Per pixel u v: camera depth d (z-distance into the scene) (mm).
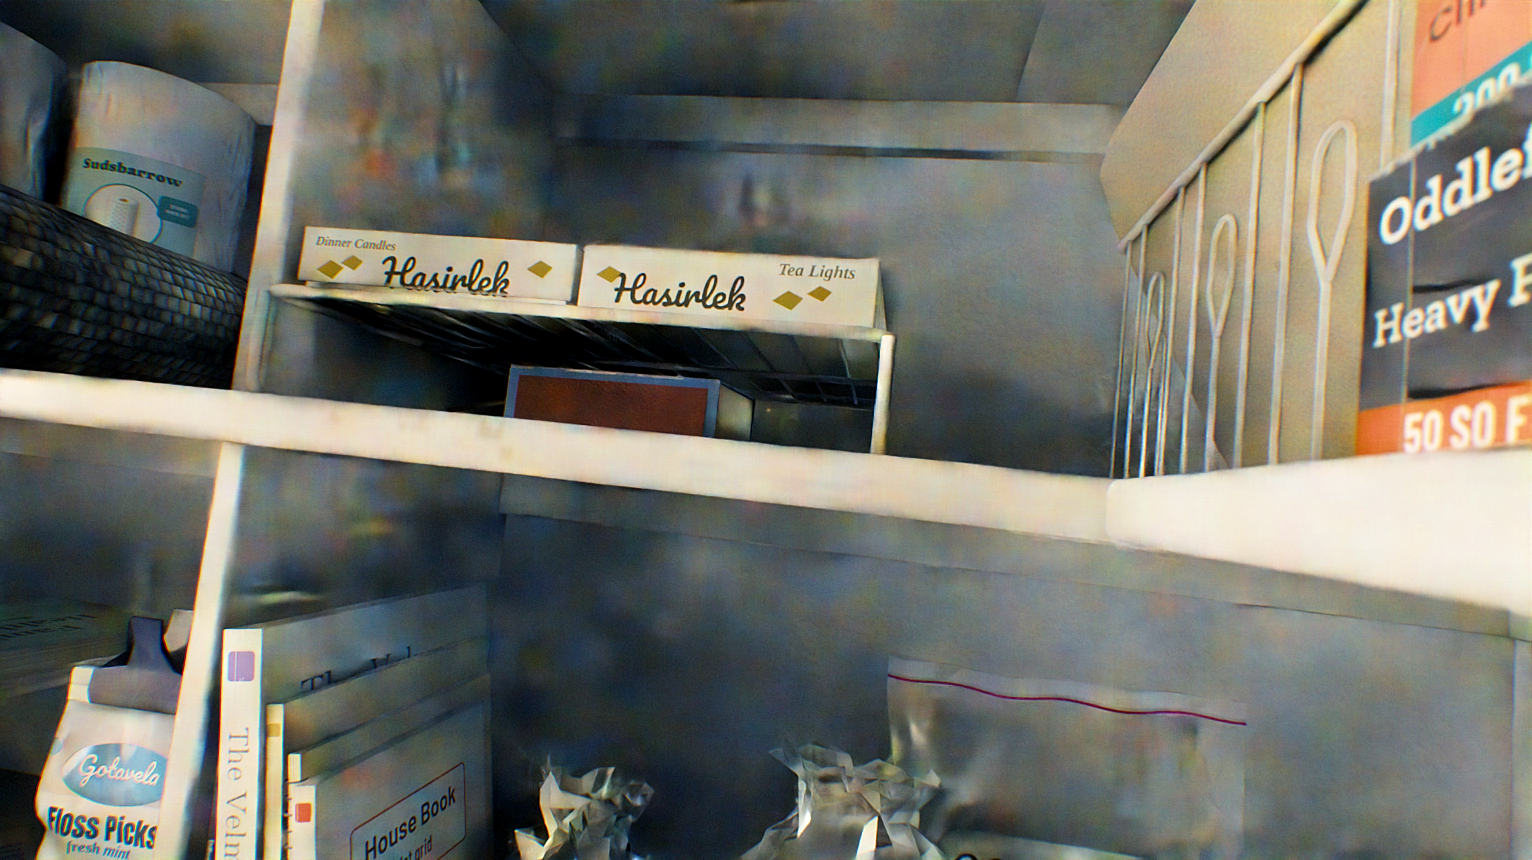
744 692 633
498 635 672
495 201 610
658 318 349
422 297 369
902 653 616
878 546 608
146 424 293
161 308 506
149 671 489
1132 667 588
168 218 641
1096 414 609
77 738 485
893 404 635
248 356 382
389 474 512
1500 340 115
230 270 702
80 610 641
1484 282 119
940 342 634
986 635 607
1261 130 308
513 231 642
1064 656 596
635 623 653
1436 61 146
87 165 623
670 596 651
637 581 656
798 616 632
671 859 630
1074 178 629
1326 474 121
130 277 484
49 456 740
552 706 658
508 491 663
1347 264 304
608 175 696
